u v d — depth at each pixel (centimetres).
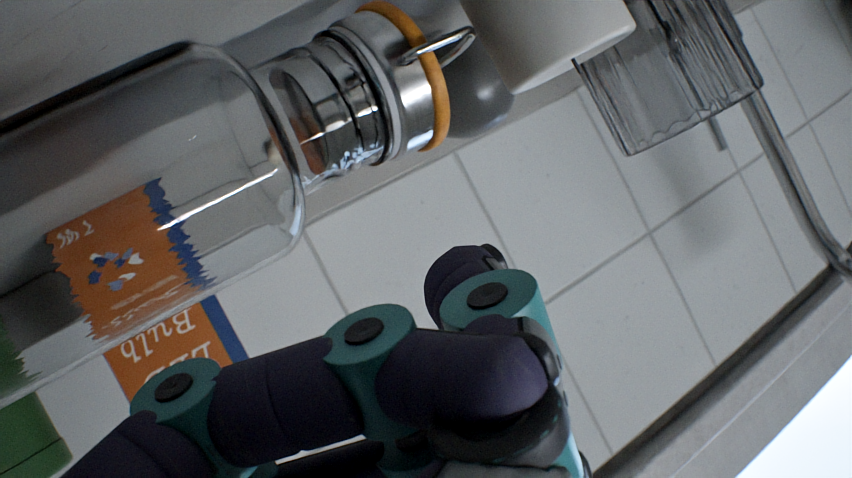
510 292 12.6
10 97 21.4
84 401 54.7
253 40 29.3
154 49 24.5
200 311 43.0
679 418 75.7
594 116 78.3
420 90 26.8
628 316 75.6
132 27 21.8
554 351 12.0
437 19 42.3
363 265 65.6
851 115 96.8
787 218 87.6
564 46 26.4
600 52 30.6
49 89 22.6
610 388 73.3
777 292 84.8
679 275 79.2
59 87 22.9
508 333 11.7
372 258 66.0
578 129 77.1
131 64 24.6
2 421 37.2
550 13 26.4
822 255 73.1
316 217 63.8
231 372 11.4
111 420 55.3
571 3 26.3
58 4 17.8
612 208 77.1
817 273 88.3
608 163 77.9
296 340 62.2
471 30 26.9
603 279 75.1
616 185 77.8
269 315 61.6
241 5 25.0
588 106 78.2
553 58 26.6
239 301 60.9
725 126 85.9
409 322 11.1
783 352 79.9
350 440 62.4
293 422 11.0
